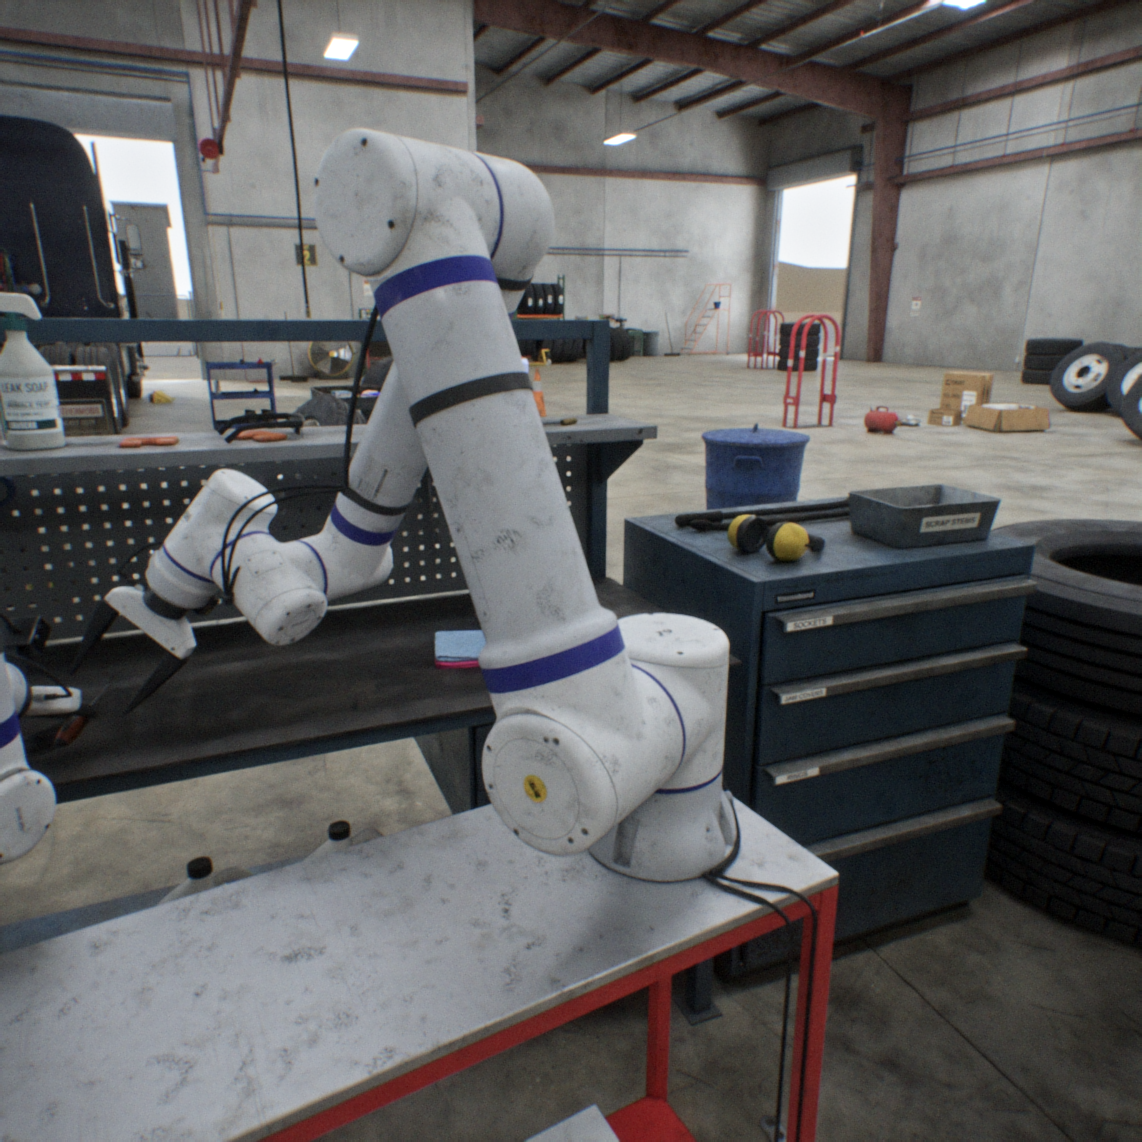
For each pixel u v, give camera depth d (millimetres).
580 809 856
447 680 1617
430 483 2005
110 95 16557
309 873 1069
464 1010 863
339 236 880
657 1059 1486
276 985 896
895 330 24651
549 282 27303
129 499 1800
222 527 1217
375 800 2807
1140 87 18013
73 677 1635
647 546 2162
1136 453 9441
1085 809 2154
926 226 23287
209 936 965
